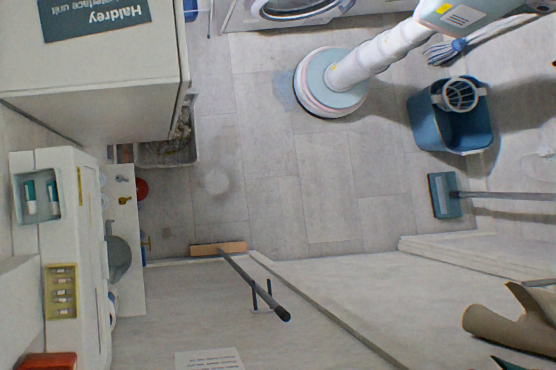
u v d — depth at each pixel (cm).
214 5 243.9
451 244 192.3
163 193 230.5
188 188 230.8
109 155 190.1
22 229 59.7
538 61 185.6
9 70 56.3
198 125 235.2
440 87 228.6
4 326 43.9
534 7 120.3
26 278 52.2
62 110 68.0
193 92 76.0
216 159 232.8
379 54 171.5
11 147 63.0
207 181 231.3
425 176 231.6
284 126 235.0
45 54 56.5
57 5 57.0
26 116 70.3
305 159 232.8
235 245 217.8
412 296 145.8
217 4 234.7
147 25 57.0
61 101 61.5
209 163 232.5
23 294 50.6
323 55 224.4
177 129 217.9
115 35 56.9
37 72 56.2
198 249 217.5
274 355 94.9
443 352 100.9
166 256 226.4
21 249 59.4
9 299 46.0
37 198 59.9
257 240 227.4
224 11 216.8
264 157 232.9
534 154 191.6
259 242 227.2
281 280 161.1
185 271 195.7
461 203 229.8
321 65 223.7
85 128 89.0
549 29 179.3
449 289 149.8
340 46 240.8
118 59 56.4
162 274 193.7
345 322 106.5
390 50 166.6
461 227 228.2
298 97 232.4
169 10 57.3
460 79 209.5
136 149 216.3
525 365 91.1
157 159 232.1
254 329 112.4
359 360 88.5
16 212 56.9
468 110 207.6
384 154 233.1
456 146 226.2
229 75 238.7
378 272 183.3
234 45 240.9
